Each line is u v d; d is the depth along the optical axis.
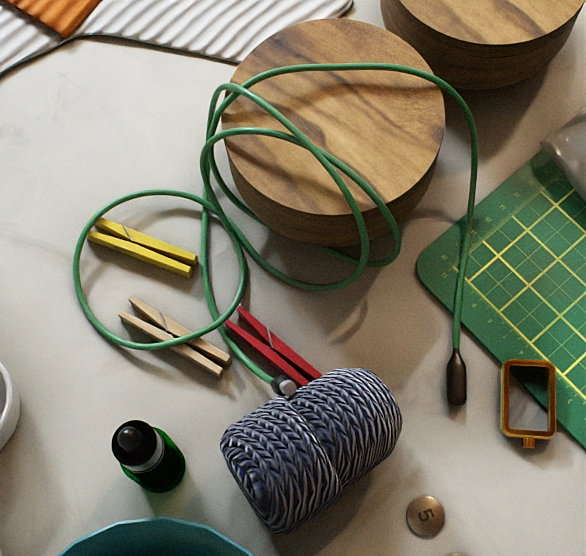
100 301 0.524
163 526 0.436
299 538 0.471
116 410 0.499
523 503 0.474
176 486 0.483
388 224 0.496
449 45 0.510
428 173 0.481
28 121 0.570
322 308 0.518
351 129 0.483
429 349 0.507
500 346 0.503
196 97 0.573
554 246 0.525
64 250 0.536
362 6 0.596
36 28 0.591
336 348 0.509
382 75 0.494
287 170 0.475
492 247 0.525
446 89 0.490
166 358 0.510
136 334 0.515
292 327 0.514
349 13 0.594
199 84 0.577
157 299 0.523
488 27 0.504
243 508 0.478
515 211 0.534
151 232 0.539
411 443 0.488
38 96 0.577
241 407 0.498
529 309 0.511
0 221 0.545
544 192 0.538
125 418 0.497
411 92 0.490
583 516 0.471
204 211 0.539
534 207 0.534
